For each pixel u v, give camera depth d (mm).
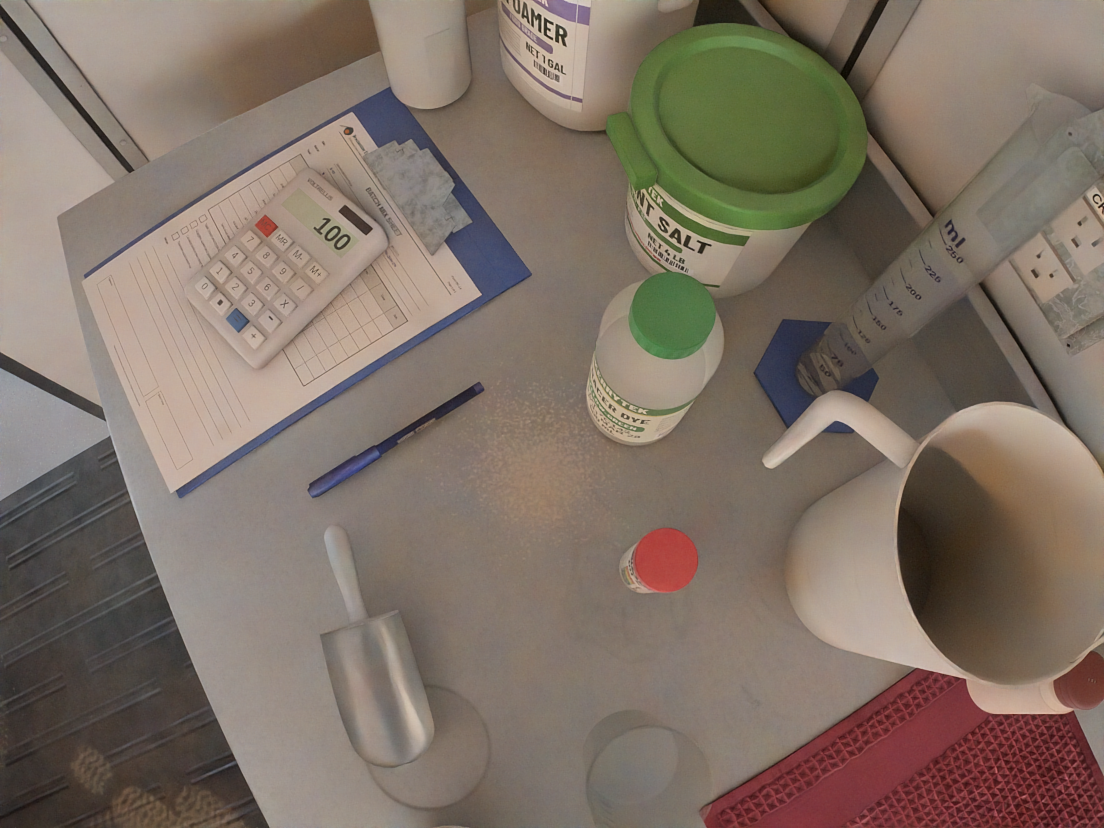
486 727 469
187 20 640
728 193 410
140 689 1255
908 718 469
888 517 326
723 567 501
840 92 434
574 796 457
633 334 381
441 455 519
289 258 536
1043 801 449
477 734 468
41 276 838
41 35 548
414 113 598
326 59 798
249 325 525
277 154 581
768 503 513
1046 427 336
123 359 530
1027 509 387
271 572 494
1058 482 355
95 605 1295
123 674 1261
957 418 332
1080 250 316
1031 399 445
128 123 715
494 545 503
